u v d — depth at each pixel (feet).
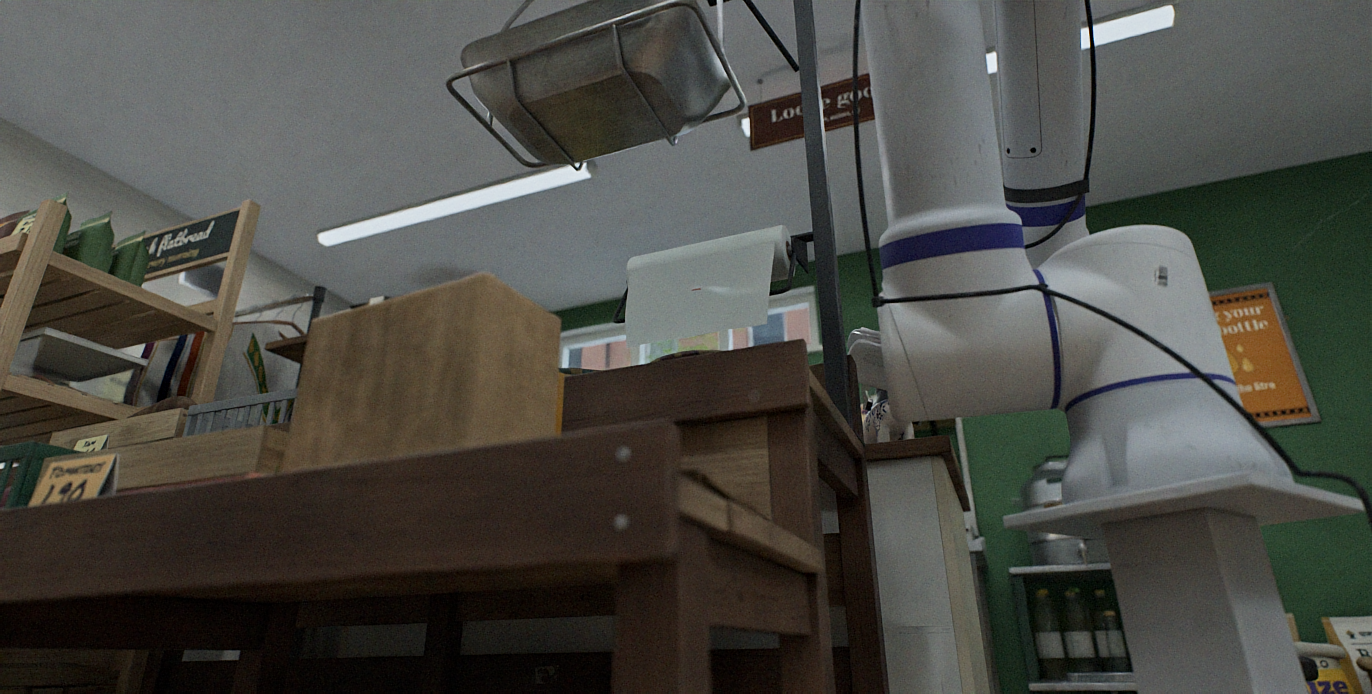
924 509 3.799
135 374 6.914
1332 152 10.436
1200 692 2.152
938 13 2.664
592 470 1.461
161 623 2.881
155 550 1.835
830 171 10.692
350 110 9.382
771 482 2.651
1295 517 2.423
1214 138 10.120
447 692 4.206
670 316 3.781
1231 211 10.804
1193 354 2.388
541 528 1.457
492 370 1.946
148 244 6.959
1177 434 2.273
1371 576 8.811
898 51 2.722
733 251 3.885
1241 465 2.181
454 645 4.316
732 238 3.953
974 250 2.598
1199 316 2.455
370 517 1.623
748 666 3.661
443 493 1.574
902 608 3.674
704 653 1.487
